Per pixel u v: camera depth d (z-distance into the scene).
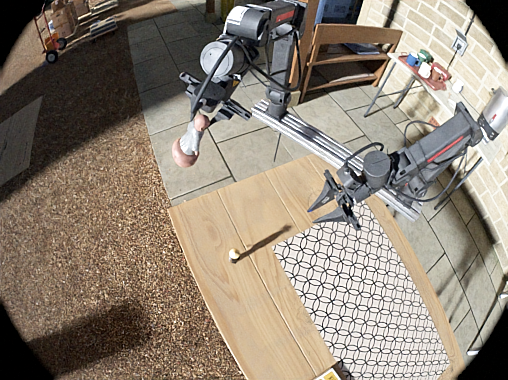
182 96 2.103
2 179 1.493
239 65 0.387
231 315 0.601
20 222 1.347
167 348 1.123
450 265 1.451
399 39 1.868
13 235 1.280
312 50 1.670
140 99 2.069
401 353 0.537
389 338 0.568
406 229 1.597
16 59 2.918
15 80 2.426
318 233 0.736
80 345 1.015
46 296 1.124
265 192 0.796
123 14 3.377
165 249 1.428
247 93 2.168
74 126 1.884
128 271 1.329
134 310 1.212
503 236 1.394
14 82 2.391
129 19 3.193
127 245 1.405
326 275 0.671
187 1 3.585
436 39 1.492
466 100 1.408
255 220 0.746
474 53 1.187
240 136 1.900
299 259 0.692
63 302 1.138
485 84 1.225
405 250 0.720
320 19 3.074
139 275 1.322
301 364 0.536
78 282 1.227
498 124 1.060
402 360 0.523
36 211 1.425
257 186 0.805
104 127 1.883
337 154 0.849
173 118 1.956
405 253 0.715
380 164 0.485
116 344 1.079
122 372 0.984
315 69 2.221
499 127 1.068
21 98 2.143
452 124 0.439
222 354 1.139
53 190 1.532
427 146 0.481
